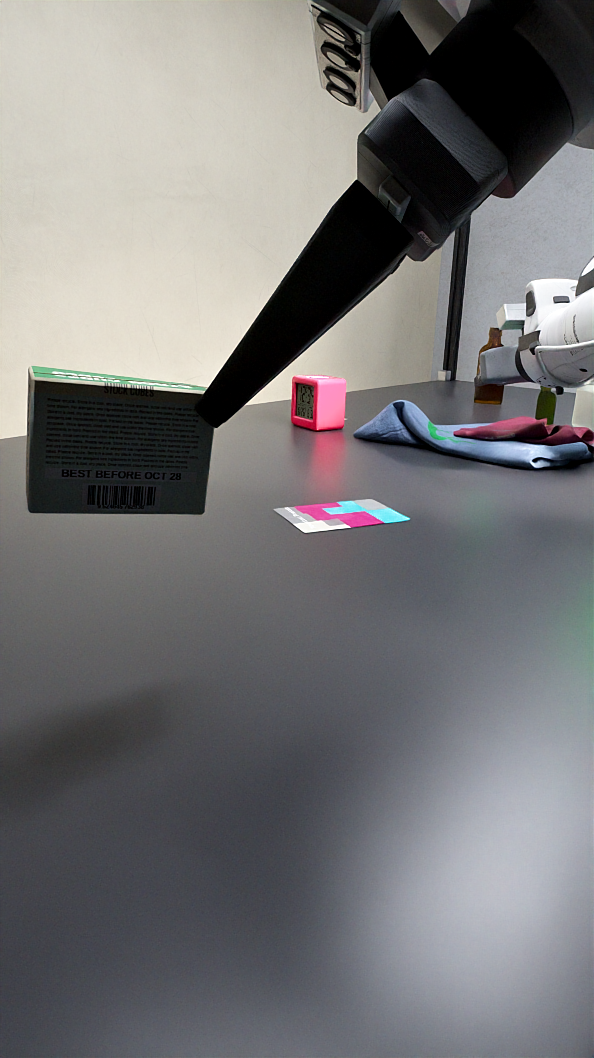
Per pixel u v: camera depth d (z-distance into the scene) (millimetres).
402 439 960
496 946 207
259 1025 182
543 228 1971
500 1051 176
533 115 229
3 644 384
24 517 608
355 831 254
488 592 474
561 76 223
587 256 1911
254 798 270
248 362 273
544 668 374
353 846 247
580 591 479
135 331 1360
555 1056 175
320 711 330
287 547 551
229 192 1460
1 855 237
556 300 785
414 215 234
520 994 192
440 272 2218
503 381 874
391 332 2080
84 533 571
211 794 271
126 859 238
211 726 316
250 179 1497
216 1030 180
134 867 234
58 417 268
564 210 1921
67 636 396
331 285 247
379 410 1287
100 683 348
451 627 420
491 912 220
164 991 191
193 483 303
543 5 212
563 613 443
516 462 839
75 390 267
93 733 308
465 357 2233
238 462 838
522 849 246
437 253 2181
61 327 1233
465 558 537
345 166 1733
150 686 347
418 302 2160
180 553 531
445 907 221
